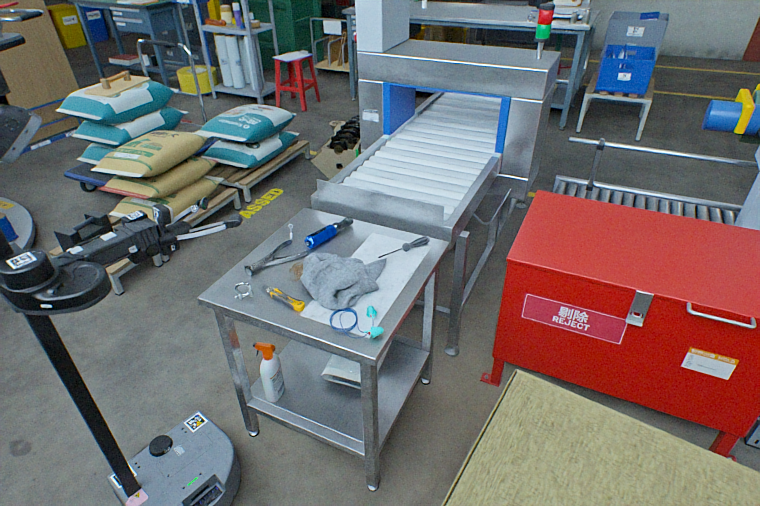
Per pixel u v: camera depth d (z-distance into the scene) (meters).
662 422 1.928
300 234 1.771
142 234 1.200
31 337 2.363
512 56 2.151
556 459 1.297
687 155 2.294
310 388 1.832
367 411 1.466
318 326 1.381
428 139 2.423
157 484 1.583
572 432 1.362
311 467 1.792
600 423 1.384
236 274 1.583
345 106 5.006
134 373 2.168
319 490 1.722
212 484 1.621
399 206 1.781
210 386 2.101
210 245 2.978
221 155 3.423
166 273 2.756
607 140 4.184
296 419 1.723
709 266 1.647
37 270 0.984
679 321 1.561
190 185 3.002
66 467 1.814
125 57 5.791
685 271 1.626
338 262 1.558
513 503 1.205
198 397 2.056
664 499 1.210
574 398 1.454
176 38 6.184
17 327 2.421
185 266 2.807
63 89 4.362
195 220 2.977
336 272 1.520
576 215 1.926
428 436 1.888
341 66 5.830
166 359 2.231
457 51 2.241
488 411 1.976
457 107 2.823
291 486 1.735
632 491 1.227
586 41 4.526
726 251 1.715
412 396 2.041
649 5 6.184
